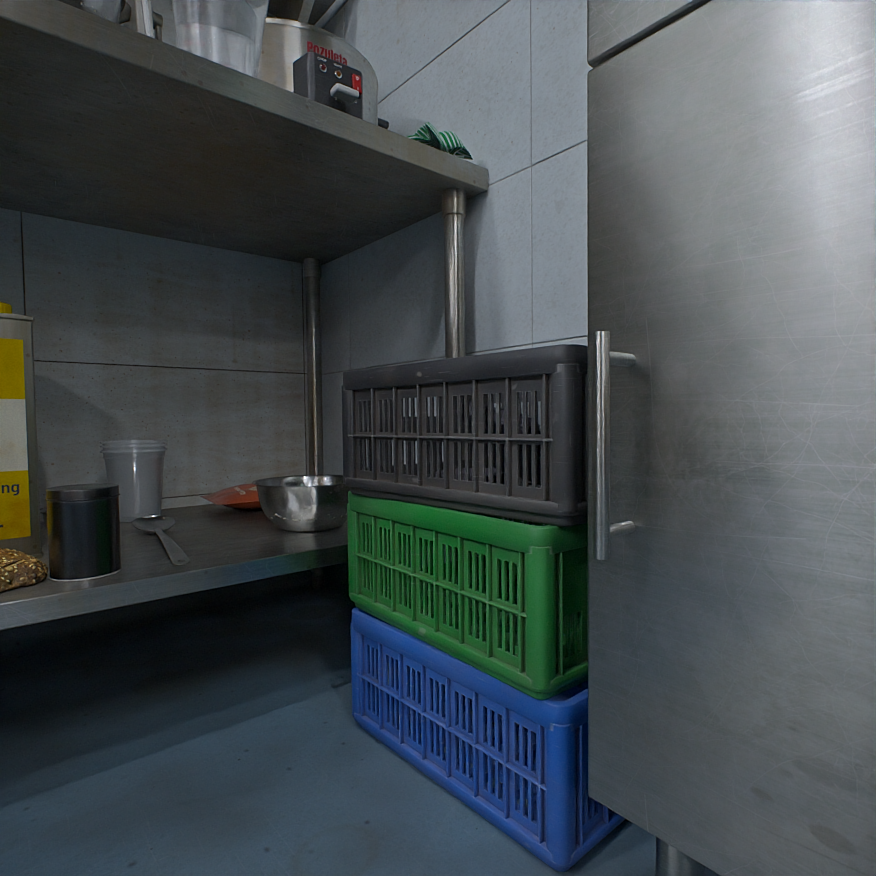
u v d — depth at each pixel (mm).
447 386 630
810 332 337
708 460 386
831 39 324
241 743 773
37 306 1127
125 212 1112
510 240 992
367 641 786
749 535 367
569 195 892
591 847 560
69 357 1164
